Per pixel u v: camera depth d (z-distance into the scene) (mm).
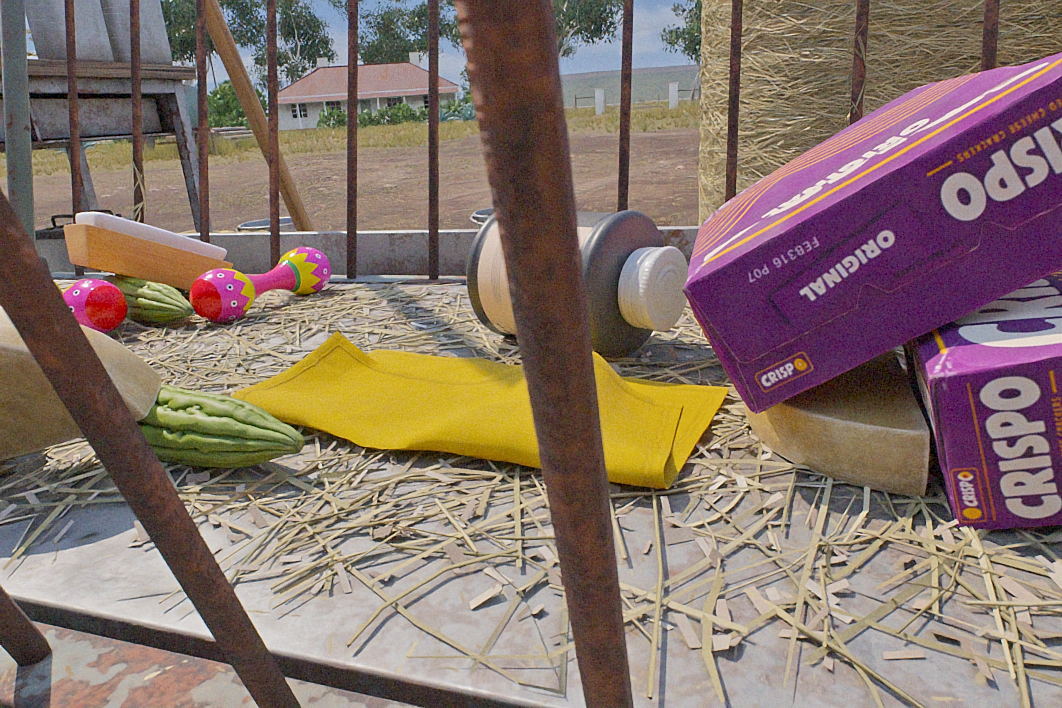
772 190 383
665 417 344
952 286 254
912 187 249
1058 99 231
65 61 1865
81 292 547
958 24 1701
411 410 372
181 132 2295
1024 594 216
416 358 456
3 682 212
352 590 242
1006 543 243
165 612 238
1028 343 235
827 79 1862
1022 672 187
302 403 365
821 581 226
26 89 856
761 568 239
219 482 321
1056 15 1688
